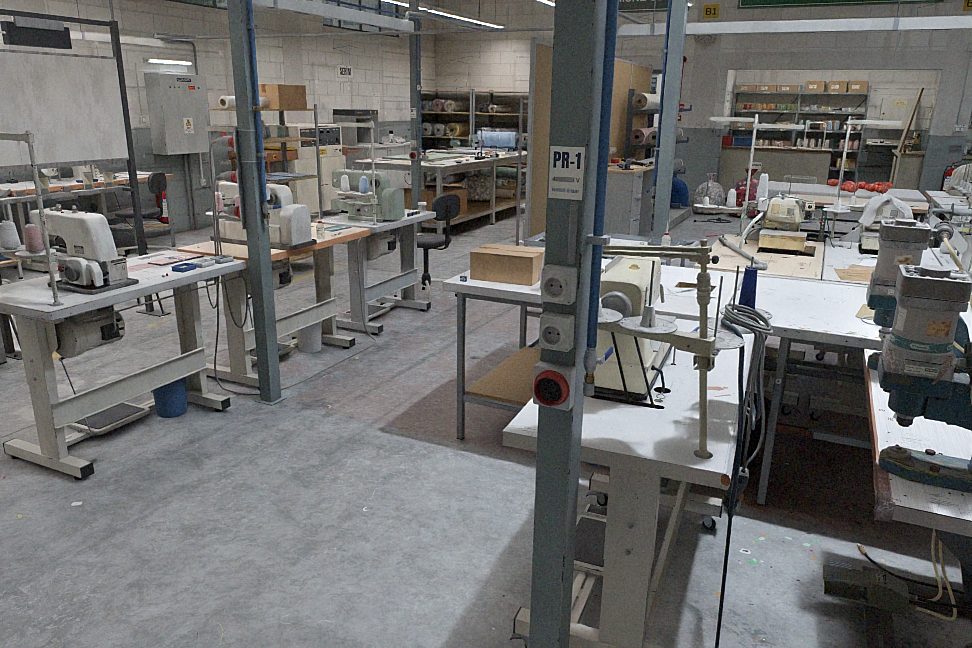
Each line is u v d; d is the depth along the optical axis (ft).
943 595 7.602
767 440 9.275
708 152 38.311
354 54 36.354
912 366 4.990
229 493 9.613
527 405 6.414
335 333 15.347
